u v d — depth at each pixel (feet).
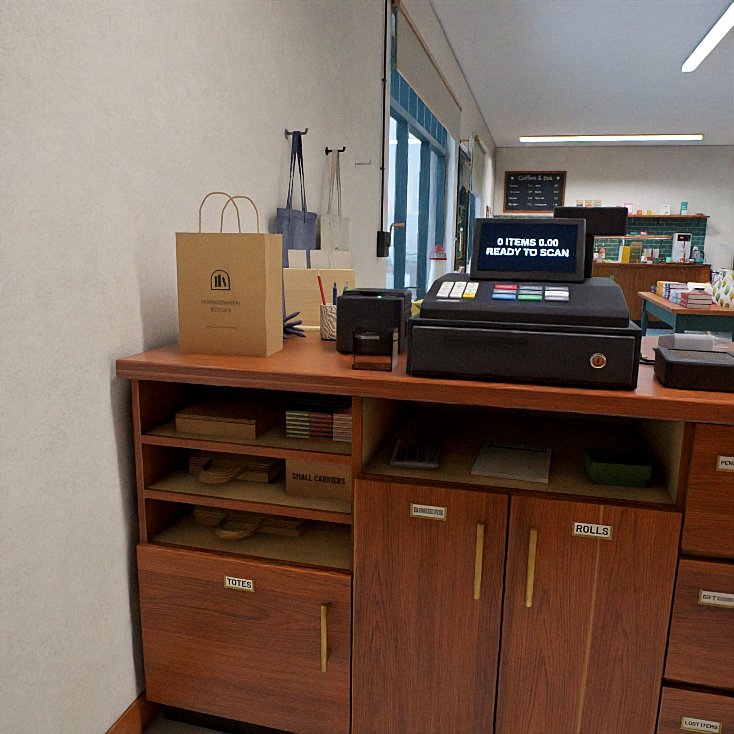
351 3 9.214
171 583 4.700
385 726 4.469
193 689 4.830
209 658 4.739
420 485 4.085
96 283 4.259
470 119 24.470
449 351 3.896
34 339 3.754
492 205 38.055
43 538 3.923
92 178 4.149
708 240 36.031
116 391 4.543
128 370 4.395
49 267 3.833
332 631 4.435
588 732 4.101
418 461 4.365
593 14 15.617
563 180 37.314
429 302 3.989
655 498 3.896
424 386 3.898
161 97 4.832
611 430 5.318
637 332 3.650
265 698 4.679
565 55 19.132
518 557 4.007
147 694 4.952
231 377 4.209
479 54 19.248
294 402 5.257
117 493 4.626
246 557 4.565
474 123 25.908
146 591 4.771
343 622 4.400
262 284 4.486
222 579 4.582
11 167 3.500
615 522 3.818
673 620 3.836
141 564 4.737
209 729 5.140
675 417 3.572
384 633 4.337
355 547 4.274
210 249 4.498
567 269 4.324
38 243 3.734
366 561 4.273
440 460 4.464
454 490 4.032
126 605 4.811
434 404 5.899
